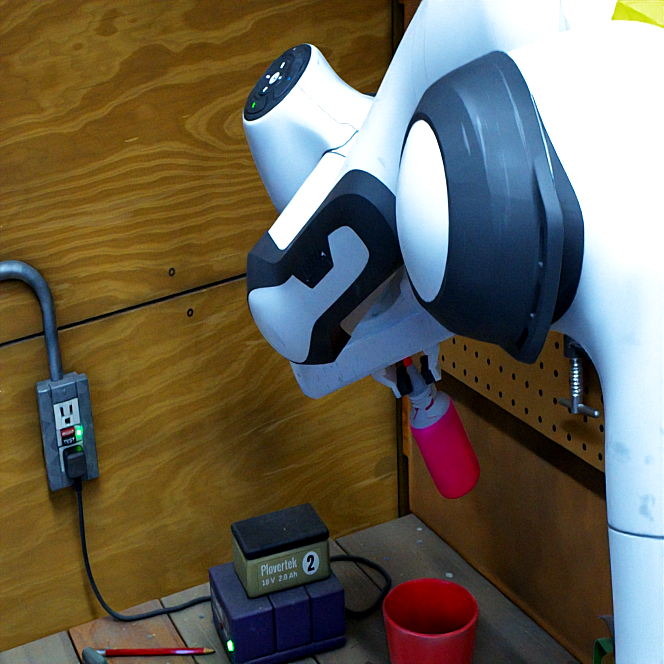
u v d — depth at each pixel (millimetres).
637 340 487
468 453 1196
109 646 1568
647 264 485
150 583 1702
